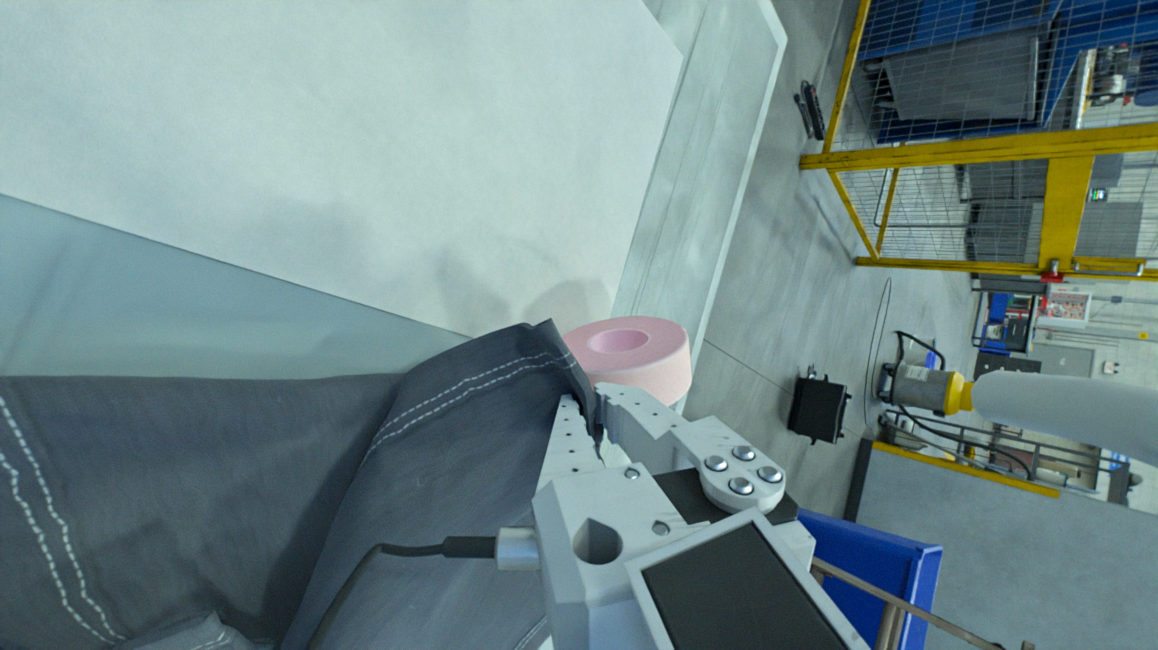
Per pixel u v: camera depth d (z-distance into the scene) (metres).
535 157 0.242
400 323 0.203
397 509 0.173
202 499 0.157
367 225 0.188
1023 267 3.024
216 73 0.150
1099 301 14.834
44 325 0.131
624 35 0.276
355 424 0.181
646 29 0.289
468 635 0.234
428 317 0.211
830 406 2.892
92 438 0.129
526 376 0.198
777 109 2.439
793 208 2.734
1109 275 2.810
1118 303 14.565
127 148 0.138
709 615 0.087
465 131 0.213
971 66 2.825
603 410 0.200
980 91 2.966
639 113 0.294
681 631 0.086
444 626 0.215
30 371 0.130
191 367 0.155
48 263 0.130
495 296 0.235
